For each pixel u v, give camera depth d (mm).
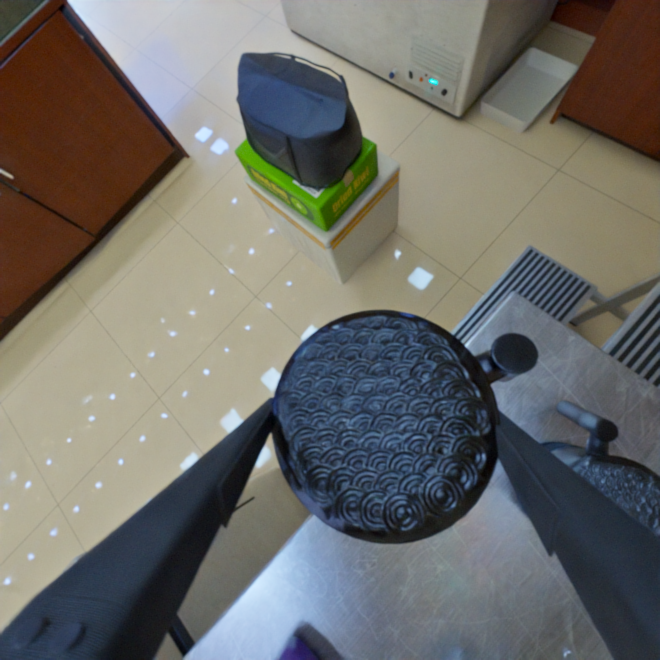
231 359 1375
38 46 1067
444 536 353
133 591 62
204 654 369
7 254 1368
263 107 803
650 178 1230
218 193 1606
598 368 364
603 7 1323
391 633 341
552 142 1340
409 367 126
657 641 52
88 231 1595
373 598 351
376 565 358
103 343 1518
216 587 564
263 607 369
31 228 1358
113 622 57
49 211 1357
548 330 384
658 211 1196
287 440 125
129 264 1603
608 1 1300
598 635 310
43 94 1144
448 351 126
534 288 992
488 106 1372
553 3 1347
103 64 1217
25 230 1348
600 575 64
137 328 1503
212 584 563
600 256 1196
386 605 348
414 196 1399
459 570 343
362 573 359
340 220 1024
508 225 1290
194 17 1974
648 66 1002
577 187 1274
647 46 970
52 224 1400
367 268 1359
